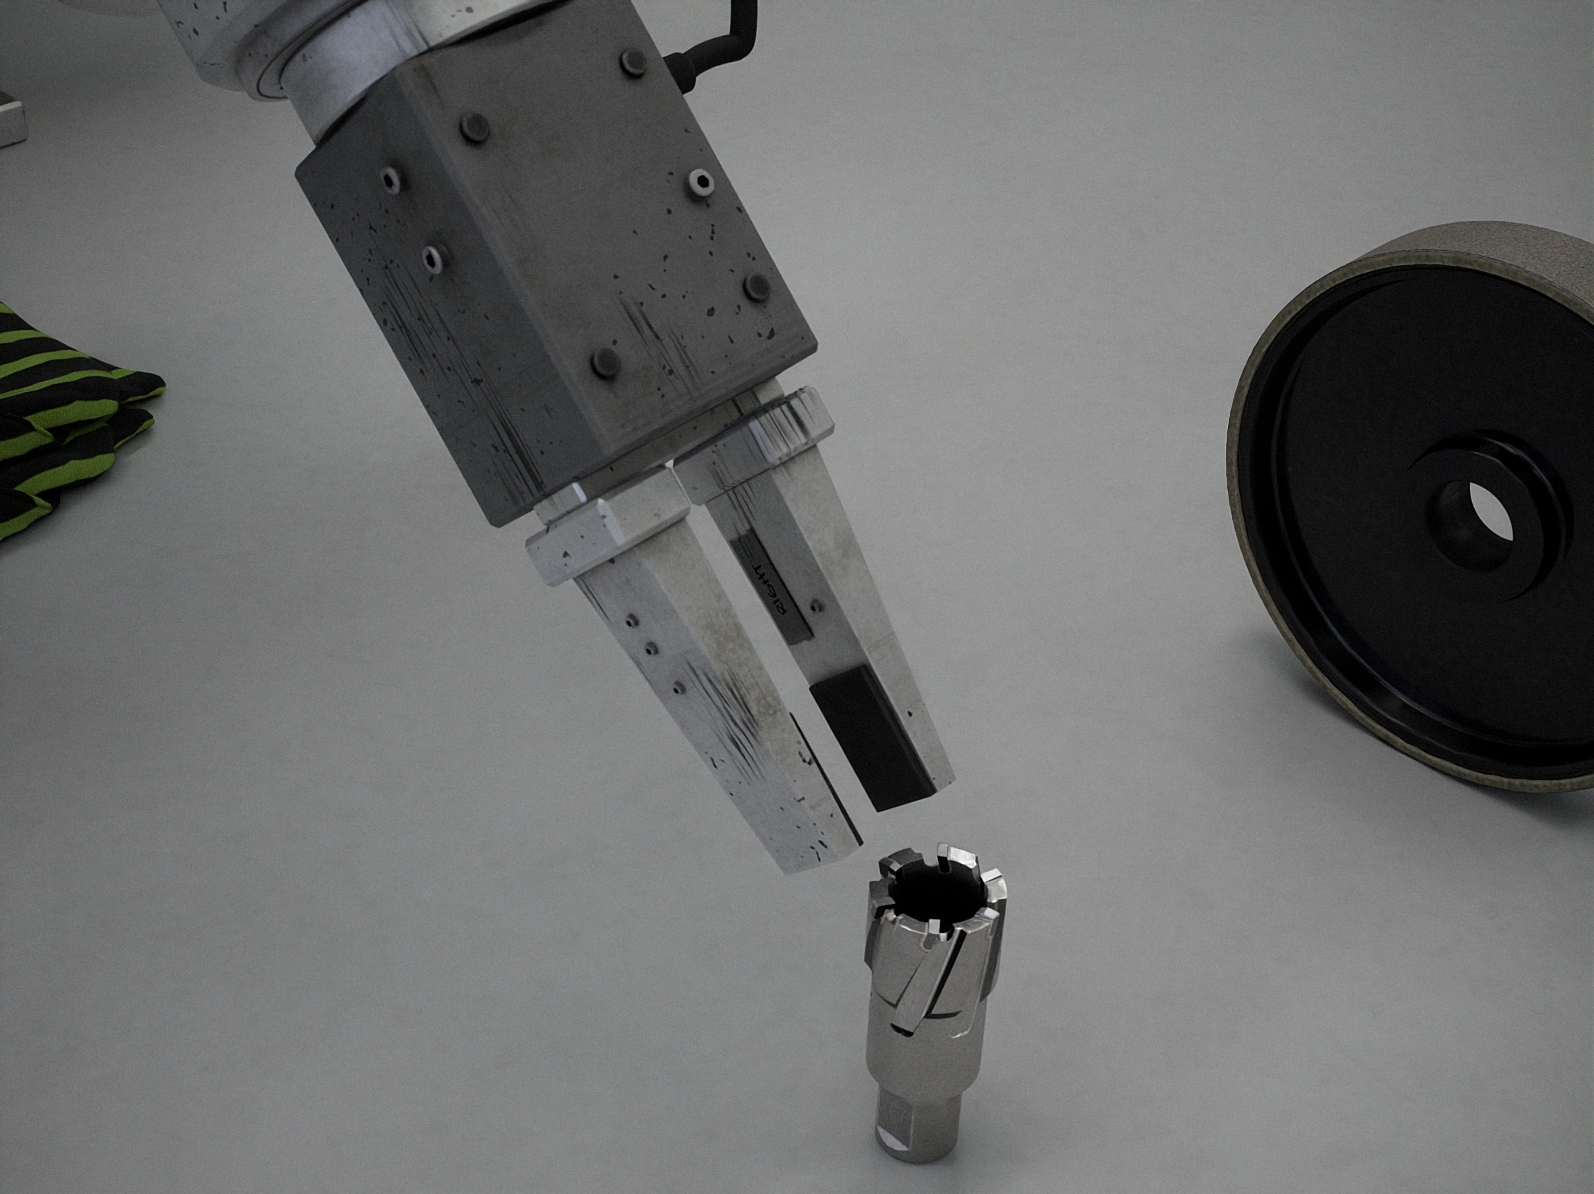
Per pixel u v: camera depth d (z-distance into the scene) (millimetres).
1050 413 868
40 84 1062
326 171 538
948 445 848
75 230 953
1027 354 902
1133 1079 607
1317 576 726
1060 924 651
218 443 831
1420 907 662
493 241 506
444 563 778
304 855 663
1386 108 1096
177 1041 605
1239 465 719
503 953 635
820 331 911
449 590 766
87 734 701
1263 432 714
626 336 517
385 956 632
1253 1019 625
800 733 538
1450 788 704
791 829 541
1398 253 653
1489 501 831
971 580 781
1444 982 639
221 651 736
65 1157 574
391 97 508
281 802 680
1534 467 660
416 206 519
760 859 668
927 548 795
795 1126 590
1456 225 663
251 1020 612
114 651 734
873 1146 586
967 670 742
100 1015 612
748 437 544
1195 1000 630
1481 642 694
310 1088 594
